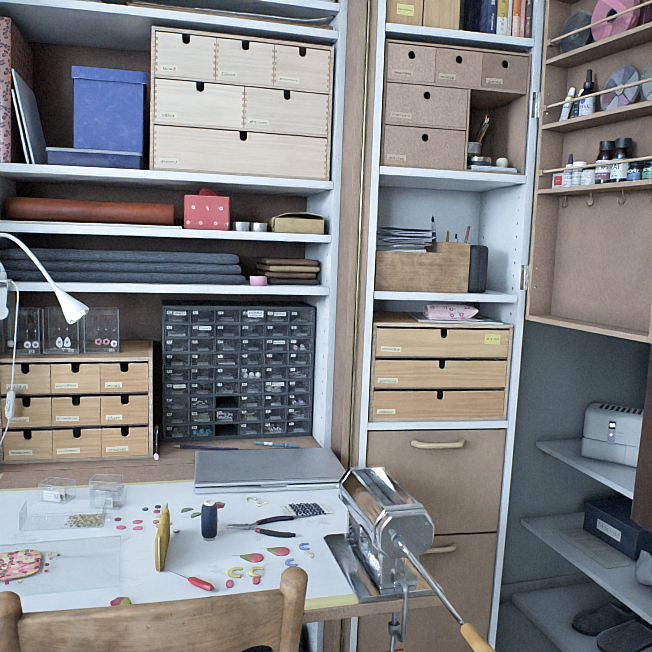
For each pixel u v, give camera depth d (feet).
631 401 7.539
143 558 3.251
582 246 4.657
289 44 4.697
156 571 3.127
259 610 2.338
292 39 4.803
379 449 4.970
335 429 5.051
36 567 3.056
